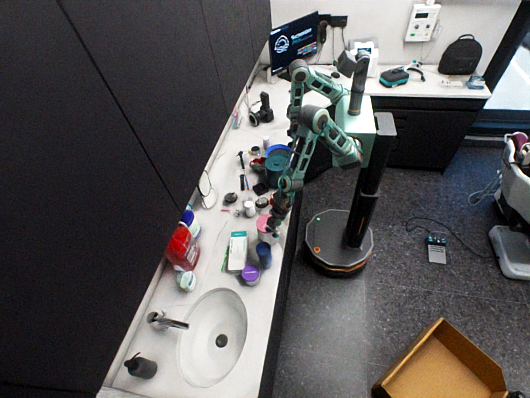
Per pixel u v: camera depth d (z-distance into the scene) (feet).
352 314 6.778
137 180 2.066
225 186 5.752
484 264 7.254
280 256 4.581
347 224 7.163
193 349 4.171
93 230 1.696
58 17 1.351
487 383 5.552
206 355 4.205
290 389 5.900
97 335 1.802
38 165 1.327
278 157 5.403
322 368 6.096
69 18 1.410
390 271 7.393
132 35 1.864
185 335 4.130
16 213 1.248
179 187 2.696
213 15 3.062
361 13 7.615
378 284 7.198
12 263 1.250
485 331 6.241
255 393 3.380
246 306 4.095
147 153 2.155
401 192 9.104
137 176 2.062
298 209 7.877
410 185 9.260
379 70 8.341
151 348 3.833
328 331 6.581
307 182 9.802
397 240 7.974
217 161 6.292
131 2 1.824
